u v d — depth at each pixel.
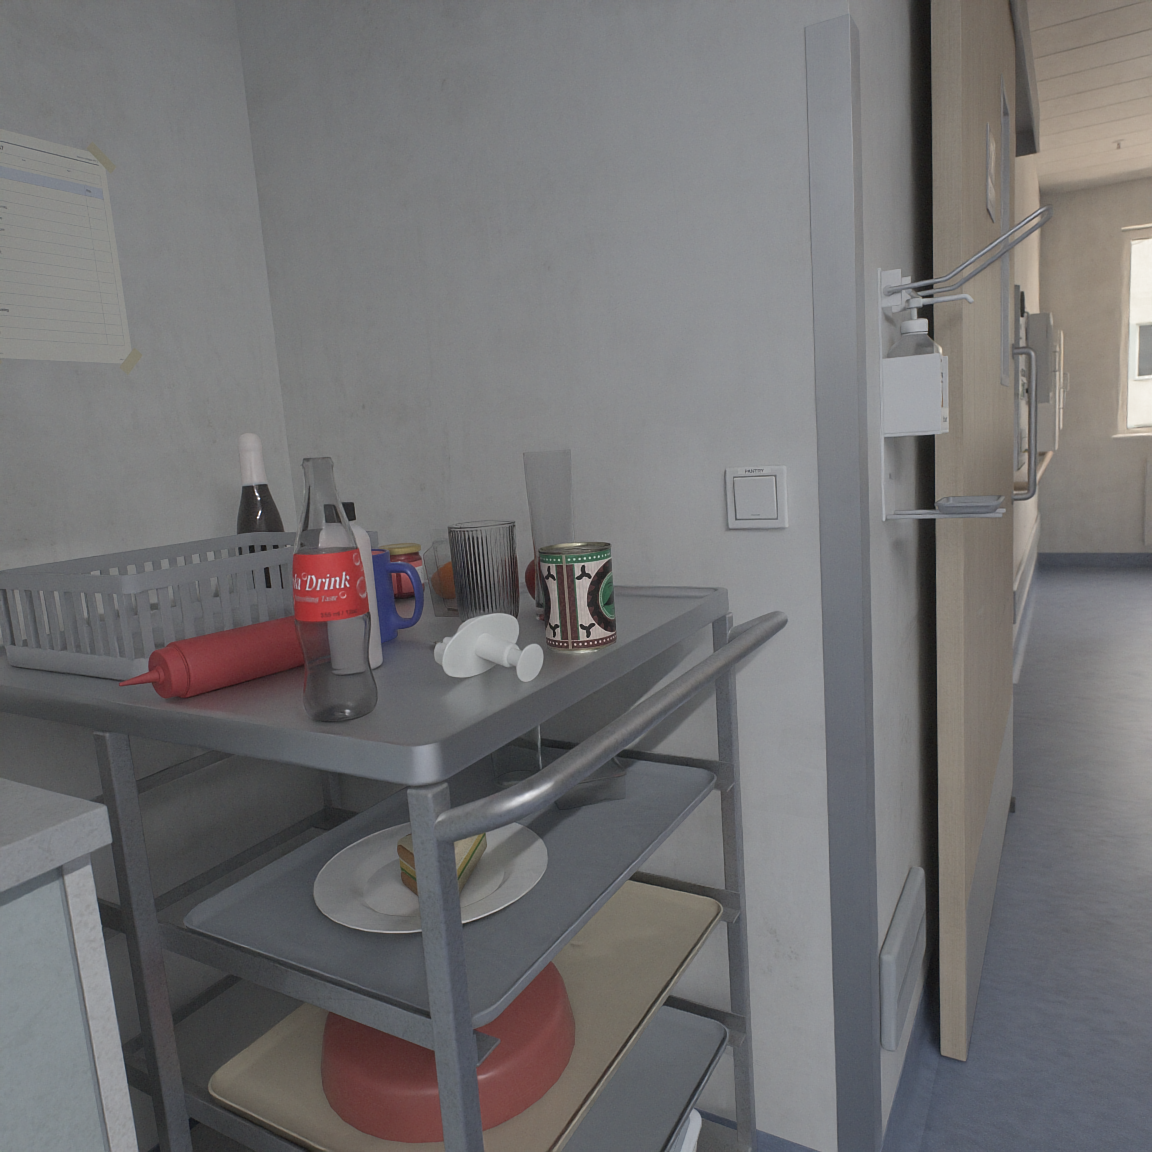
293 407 1.518
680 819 0.981
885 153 1.174
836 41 0.987
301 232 1.442
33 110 1.160
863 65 1.048
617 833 0.977
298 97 1.398
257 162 1.466
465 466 1.352
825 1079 1.213
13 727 1.148
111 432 1.259
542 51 1.172
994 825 1.990
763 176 1.054
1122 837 2.270
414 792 0.587
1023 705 3.342
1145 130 4.646
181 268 1.354
